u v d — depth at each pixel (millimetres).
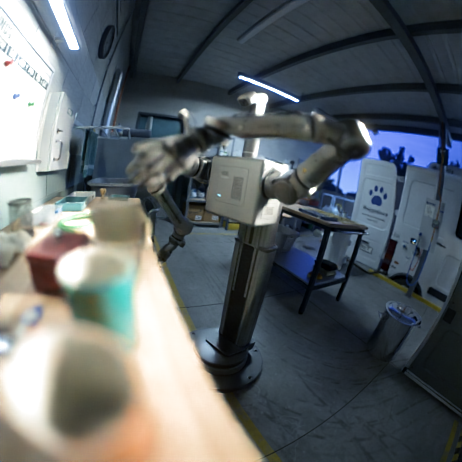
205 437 109
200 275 2234
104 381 108
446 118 1456
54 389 74
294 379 1036
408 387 783
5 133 285
